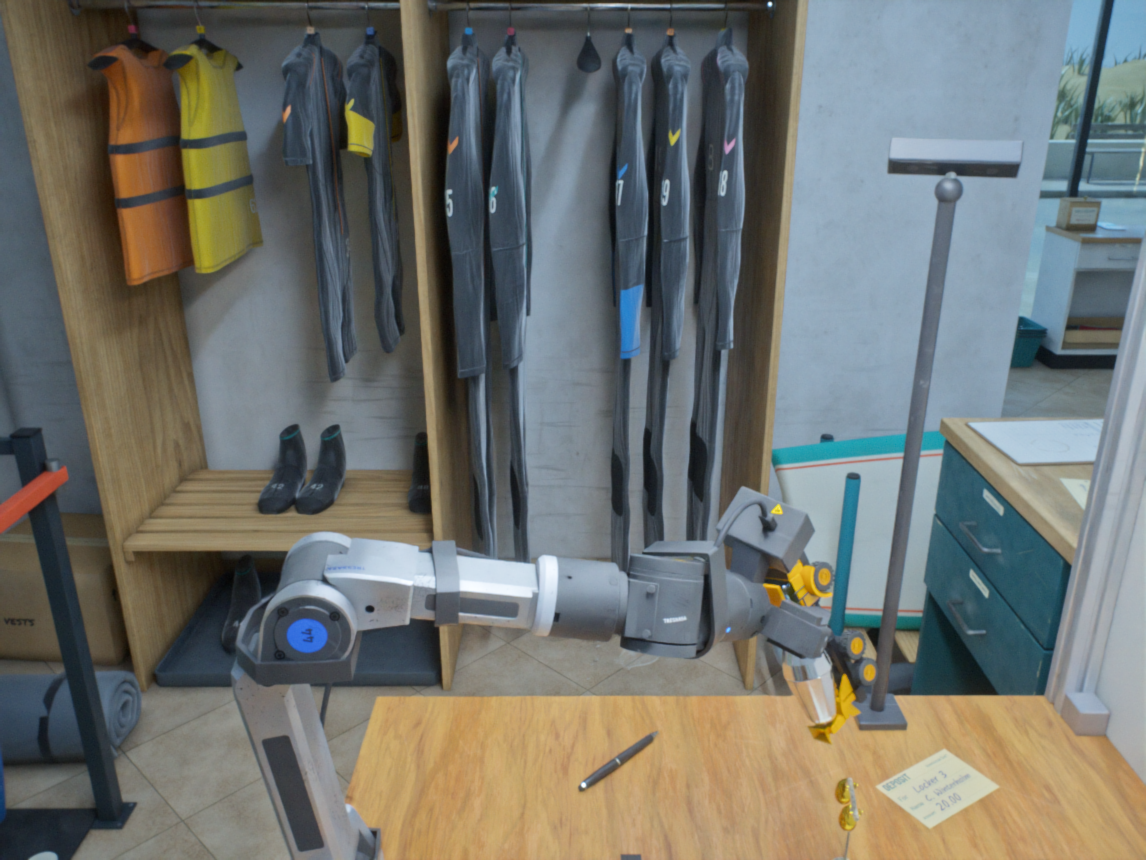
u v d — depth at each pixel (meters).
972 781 1.087
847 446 2.400
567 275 2.815
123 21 2.473
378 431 2.992
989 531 1.761
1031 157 2.702
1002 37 2.587
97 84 2.338
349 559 0.660
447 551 0.686
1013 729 1.173
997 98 2.643
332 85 2.383
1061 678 1.190
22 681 2.351
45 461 1.846
